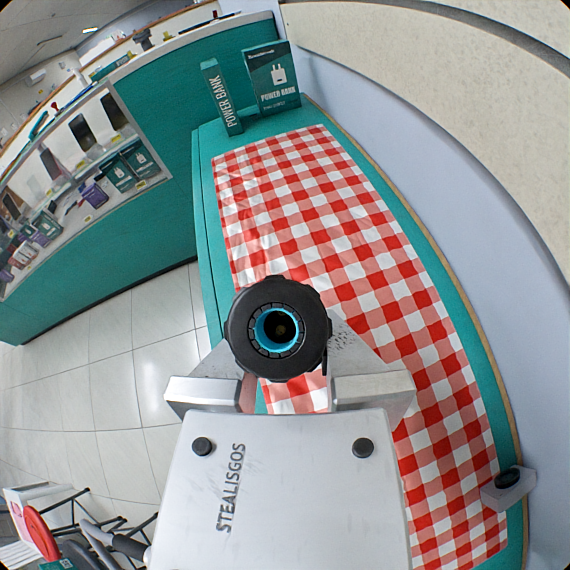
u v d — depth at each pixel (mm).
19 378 1195
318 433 61
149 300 1196
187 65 437
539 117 63
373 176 324
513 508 110
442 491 153
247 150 402
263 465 54
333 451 56
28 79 1961
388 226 284
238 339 63
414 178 263
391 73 173
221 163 400
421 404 198
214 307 288
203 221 351
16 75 1563
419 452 178
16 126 2159
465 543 110
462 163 171
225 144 429
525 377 152
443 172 205
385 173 331
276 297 63
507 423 163
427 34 99
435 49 104
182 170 738
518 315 157
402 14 102
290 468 53
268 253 299
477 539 107
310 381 230
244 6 514
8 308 874
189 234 1019
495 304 189
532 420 136
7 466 827
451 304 231
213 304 290
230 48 430
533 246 123
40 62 2160
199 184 393
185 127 606
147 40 491
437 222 253
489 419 172
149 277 1232
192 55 416
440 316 229
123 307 1216
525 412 148
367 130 320
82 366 1113
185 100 529
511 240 146
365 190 314
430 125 187
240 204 343
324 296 263
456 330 219
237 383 84
